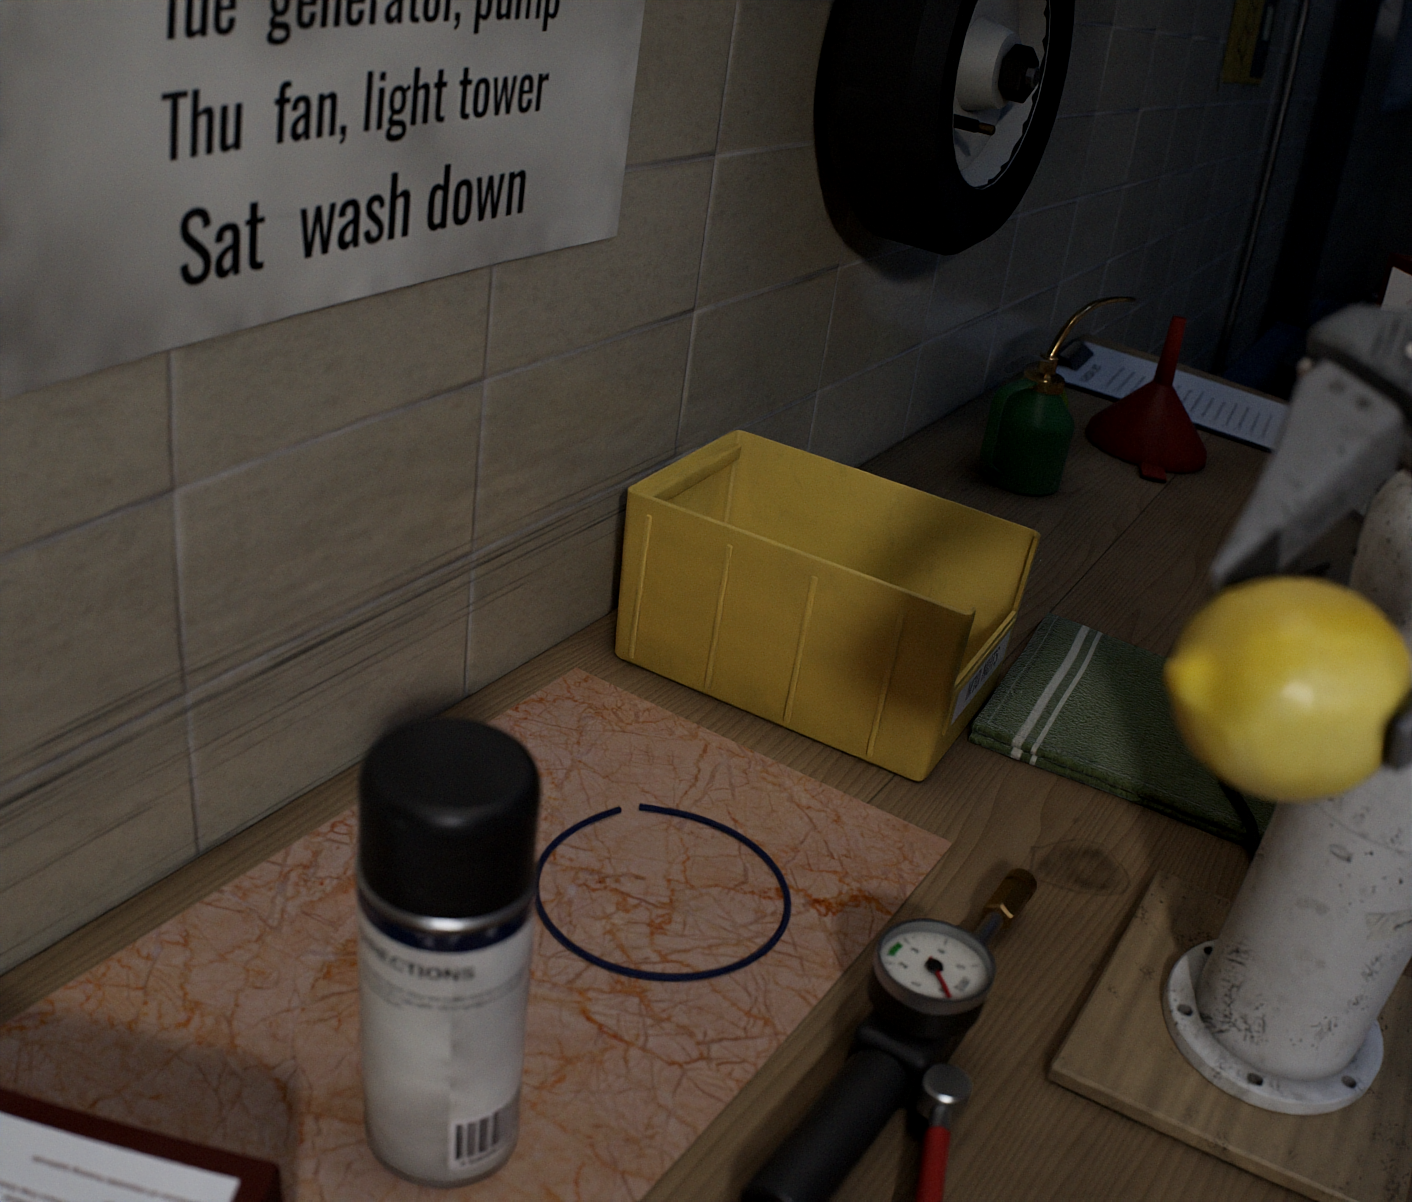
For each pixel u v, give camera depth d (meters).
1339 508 0.366
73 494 0.548
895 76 0.858
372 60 0.596
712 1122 0.587
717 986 0.664
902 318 1.259
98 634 0.588
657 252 0.867
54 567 0.553
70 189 0.487
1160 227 2.046
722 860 0.752
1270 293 3.412
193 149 0.531
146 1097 0.547
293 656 0.710
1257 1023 0.610
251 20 0.528
